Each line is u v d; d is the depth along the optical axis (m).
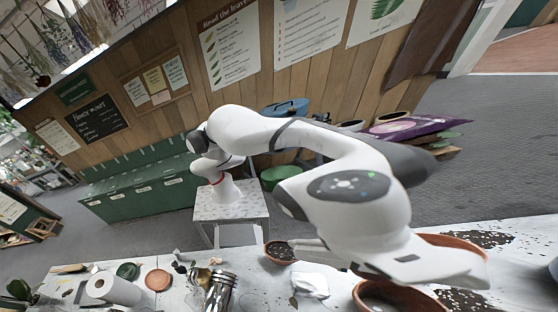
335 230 0.237
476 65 2.247
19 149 9.215
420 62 1.350
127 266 0.931
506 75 1.924
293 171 1.894
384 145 0.250
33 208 3.460
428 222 1.207
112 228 2.742
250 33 1.314
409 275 0.214
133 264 0.921
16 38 1.874
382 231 0.210
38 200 5.861
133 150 2.223
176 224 2.220
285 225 1.615
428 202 1.298
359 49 1.342
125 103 1.779
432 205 1.274
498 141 1.430
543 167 1.186
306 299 0.540
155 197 2.215
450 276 0.200
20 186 9.754
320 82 1.523
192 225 2.093
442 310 0.364
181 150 2.142
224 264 0.732
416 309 0.407
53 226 3.558
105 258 2.266
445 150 1.436
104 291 0.619
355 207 0.198
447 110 1.881
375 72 1.443
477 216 1.129
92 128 2.014
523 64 1.947
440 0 1.113
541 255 0.426
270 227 1.660
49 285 1.078
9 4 1.411
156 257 0.907
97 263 1.056
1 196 3.001
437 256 0.210
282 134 0.348
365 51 1.349
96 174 2.572
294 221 1.609
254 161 2.222
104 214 2.619
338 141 0.292
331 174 0.229
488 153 1.391
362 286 0.451
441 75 2.317
